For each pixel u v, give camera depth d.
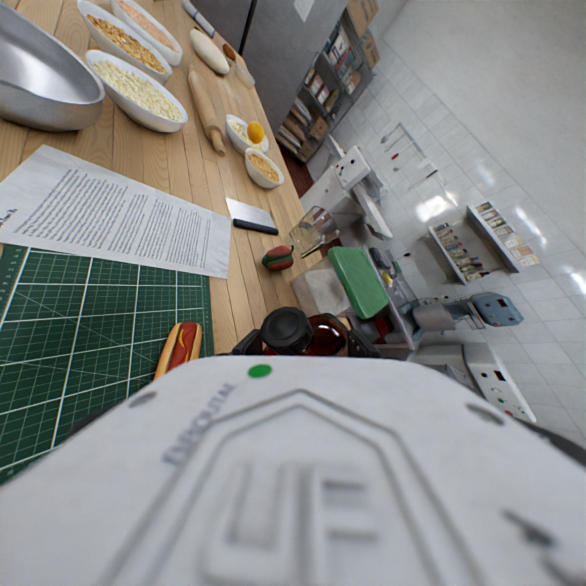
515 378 1.506
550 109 1.326
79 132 0.283
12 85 0.249
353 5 1.731
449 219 1.797
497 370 1.176
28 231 0.199
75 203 0.240
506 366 1.542
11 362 0.159
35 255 0.195
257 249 0.446
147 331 0.231
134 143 0.341
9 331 0.165
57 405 0.165
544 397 1.396
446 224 1.709
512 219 1.485
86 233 0.233
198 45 0.661
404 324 1.591
